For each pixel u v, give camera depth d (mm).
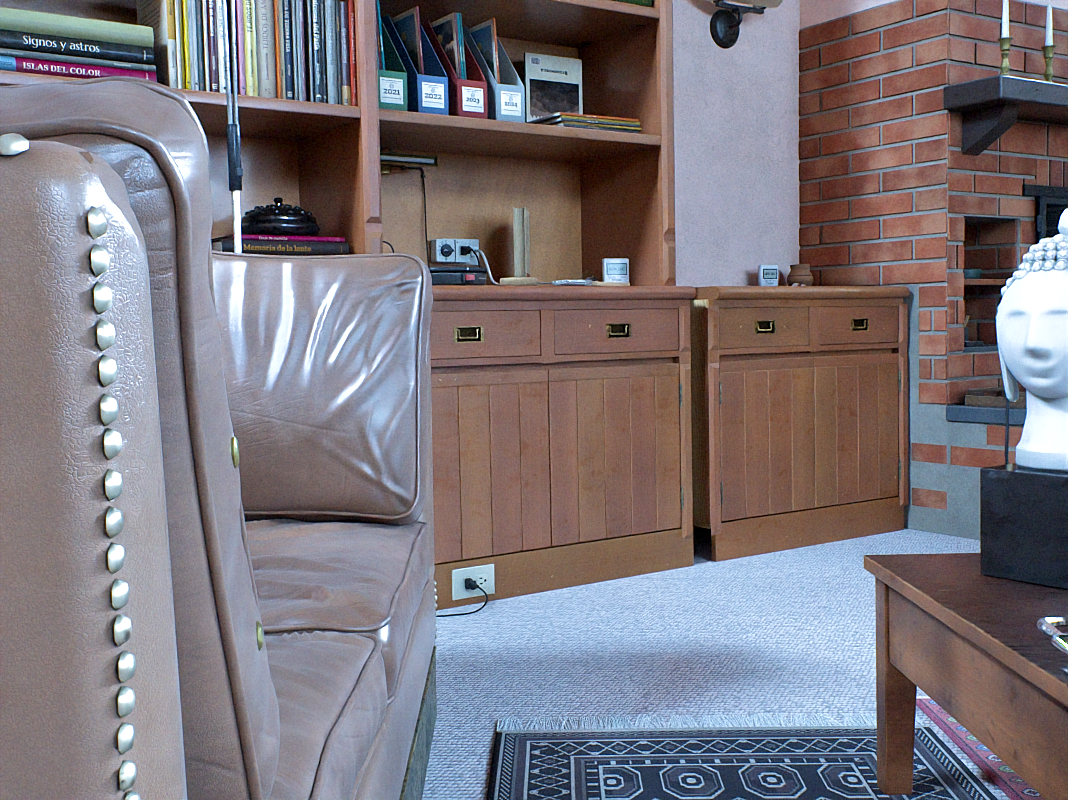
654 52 3245
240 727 630
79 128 496
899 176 3736
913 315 3726
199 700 601
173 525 561
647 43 3267
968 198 3653
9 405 393
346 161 2812
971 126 3594
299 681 1005
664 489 3201
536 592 2974
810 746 1855
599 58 3446
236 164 2093
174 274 526
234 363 1761
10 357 391
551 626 2642
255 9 2604
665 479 3202
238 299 1797
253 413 1743
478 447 2863
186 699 596
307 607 1272
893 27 3732
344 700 1021
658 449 3184
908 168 3708
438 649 2473
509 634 2581
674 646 2460
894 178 3752
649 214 3295
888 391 3703
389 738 1252
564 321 2994
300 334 1779
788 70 4036
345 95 2726
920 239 3681
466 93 2916
